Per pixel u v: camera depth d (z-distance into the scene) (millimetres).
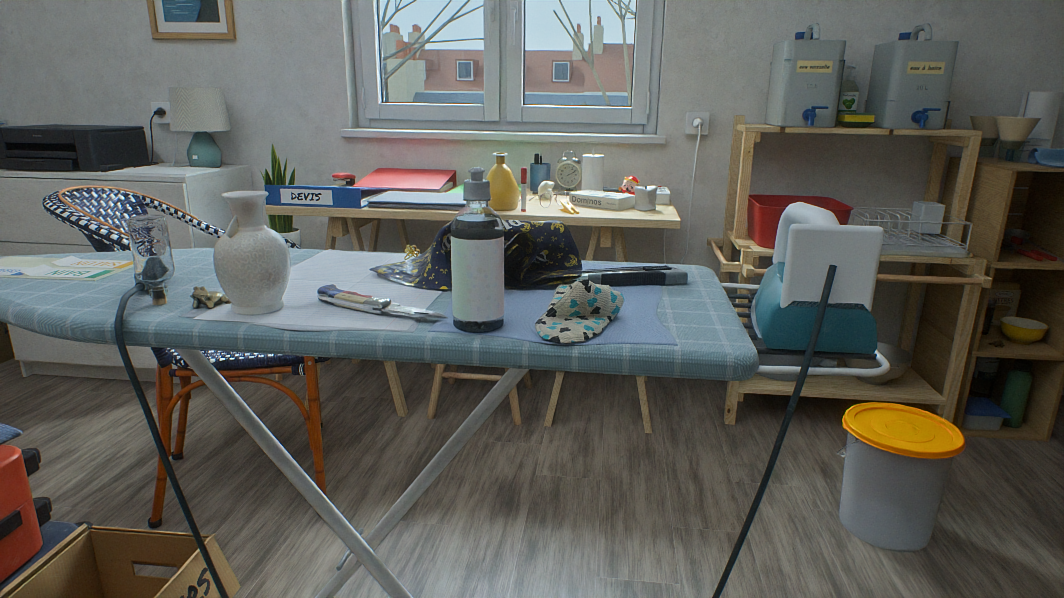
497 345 671
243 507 1825
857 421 1743
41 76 2720
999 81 2332
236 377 1664
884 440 1647
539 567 1611
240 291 721
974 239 2211
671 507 1855
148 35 2623
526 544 1693
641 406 2237
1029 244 2369
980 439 2256
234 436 2200
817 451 2163
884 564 1640
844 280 670
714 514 1827
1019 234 2393
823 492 1937
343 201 2094
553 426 2299
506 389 912
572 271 868
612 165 2564
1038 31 2275
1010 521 1816
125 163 2553
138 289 786
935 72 2118
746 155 2241
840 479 2005
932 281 2061
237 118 2678
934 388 2432
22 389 2518
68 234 2406
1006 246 2184
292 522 1765
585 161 2316
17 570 1211
